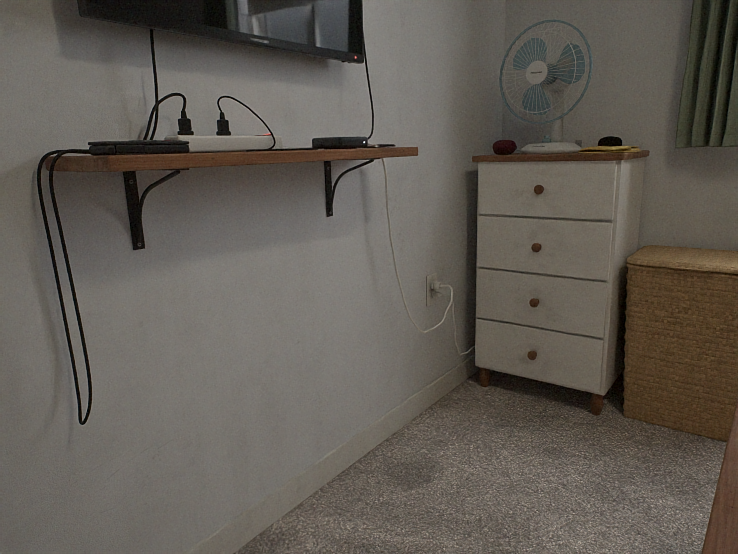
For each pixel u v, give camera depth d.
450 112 2.000
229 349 1.302
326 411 1.623
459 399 2.158
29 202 0.927
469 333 2.341
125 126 1.042
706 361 1.788
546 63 1.978
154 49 1.071
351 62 1.426
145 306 1.116
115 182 1.038
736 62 1.746
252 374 1.370
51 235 0.960
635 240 2.077
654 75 1.998
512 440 1.853
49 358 0.981
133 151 0.894
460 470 1.691
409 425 1.968
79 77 0.968
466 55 2.045
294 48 1.255
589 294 1.900
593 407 2.001
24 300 0.938
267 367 1.409
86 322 1.025
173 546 1.242
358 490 1.607
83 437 1.047
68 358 1.007
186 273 1.184
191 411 1.236
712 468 1.677
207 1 1.063
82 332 0.952
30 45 0.903
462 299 2.252
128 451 1.124
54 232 0.963
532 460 1.735
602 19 2.060
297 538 1.419
